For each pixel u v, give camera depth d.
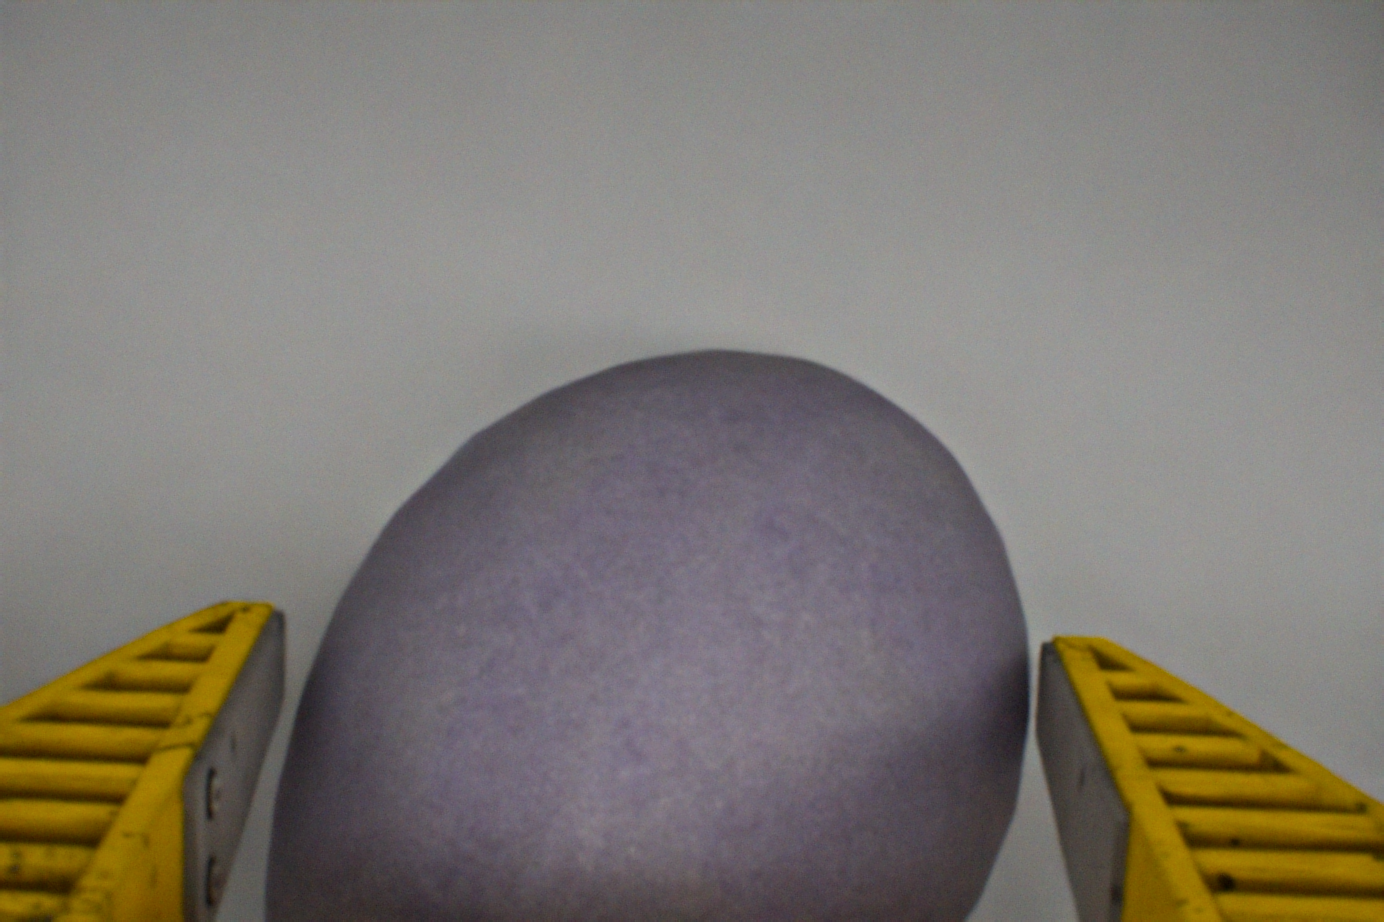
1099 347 0.413
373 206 0.409
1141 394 0.413
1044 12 0.411
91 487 0.409
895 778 0.266
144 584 0.410
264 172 0.409
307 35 0.409
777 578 0.265
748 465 0.271
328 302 0.410
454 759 0.262
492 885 0.260
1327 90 0.413
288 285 0.409
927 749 0.268
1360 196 0.413
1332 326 0.414
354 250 0.410
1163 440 0.413
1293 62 0.413
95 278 0.409
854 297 0.412
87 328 0.409
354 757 0.268
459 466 0.281
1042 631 0.414
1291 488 0.414
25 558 0.409
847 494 0.272
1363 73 0.413
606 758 0.260
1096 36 0.412
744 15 0.410
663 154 0.410
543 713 0.261
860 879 0.266
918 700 0.268
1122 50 0.412
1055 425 0.413
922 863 0.270
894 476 0.276
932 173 0.412
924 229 0.412
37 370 0.409
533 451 0.275
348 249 0.410
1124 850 0.235
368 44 0.409
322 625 0.411
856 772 0.264
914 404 0.412
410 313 0.410
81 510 0.409
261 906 0.412
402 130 0.409
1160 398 0.413
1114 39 0.412
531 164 0.410
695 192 0.411
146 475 0.410
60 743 0.241
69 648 0.410
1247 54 0.412
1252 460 0.414
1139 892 0.228
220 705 0.253
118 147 0.408
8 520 0.409
